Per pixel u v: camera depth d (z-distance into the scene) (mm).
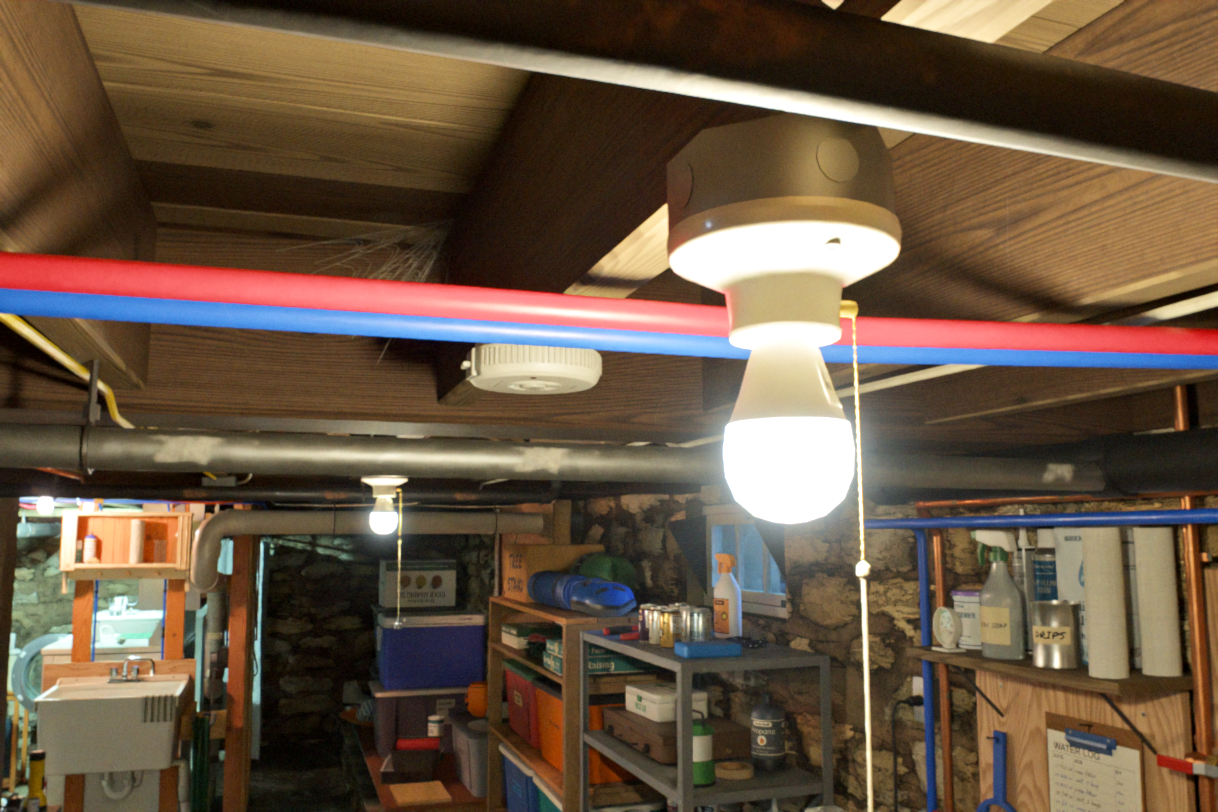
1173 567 1588
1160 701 1615
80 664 4763
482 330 660
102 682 4749
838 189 418
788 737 2963
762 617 3225
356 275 1343
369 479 2252
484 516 4953
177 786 4857
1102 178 759
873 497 2001
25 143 635
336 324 629
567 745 3373
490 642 4641
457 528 4872
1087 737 1741
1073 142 263
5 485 2586
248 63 852
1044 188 820
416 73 875
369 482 2270
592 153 687
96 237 880
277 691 8387
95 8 757
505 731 4437
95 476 2988
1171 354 770
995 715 1997
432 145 1036
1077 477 1406
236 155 1058
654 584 4109
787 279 434
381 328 639
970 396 1509
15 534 3014
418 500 2948
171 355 1251
